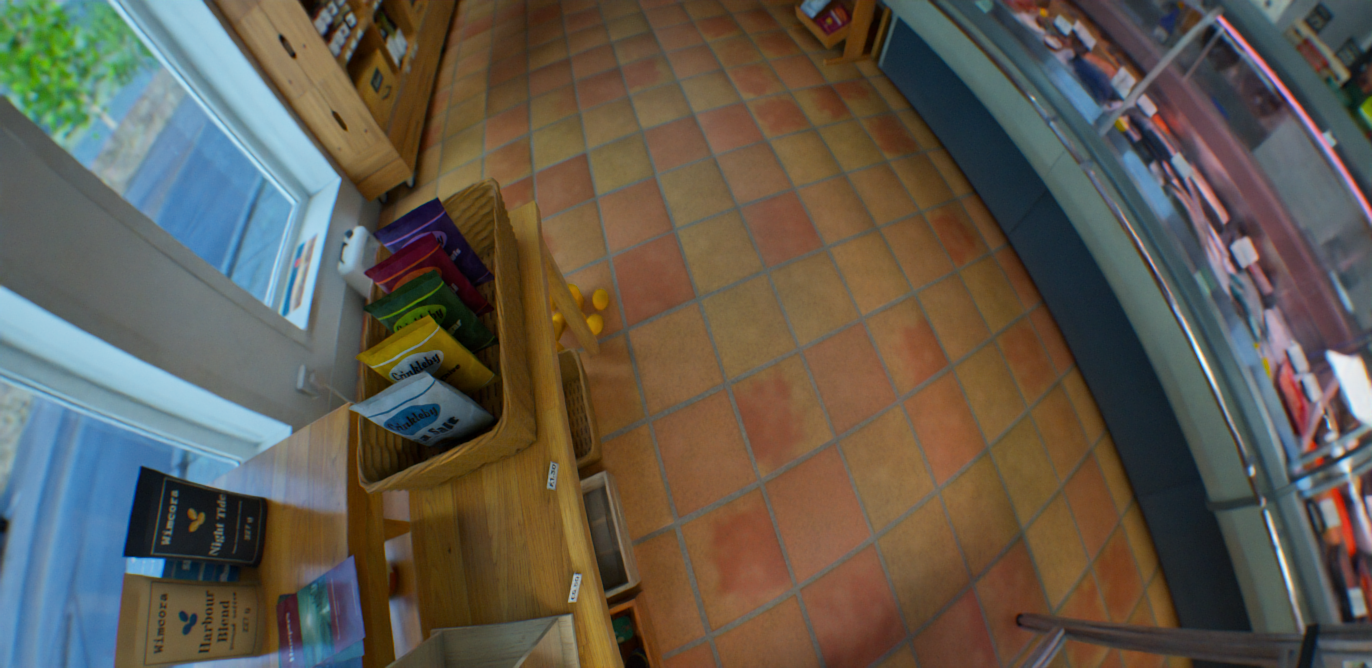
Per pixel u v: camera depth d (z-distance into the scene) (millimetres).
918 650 907
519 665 324
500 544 491
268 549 336
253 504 331
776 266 1407
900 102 1869
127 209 326
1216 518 672
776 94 1834
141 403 399
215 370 572
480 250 673
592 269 1394
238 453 697
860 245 1453
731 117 1743
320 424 417
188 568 230
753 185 1564
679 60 1953
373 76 1229
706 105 1780
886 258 1433
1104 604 888
